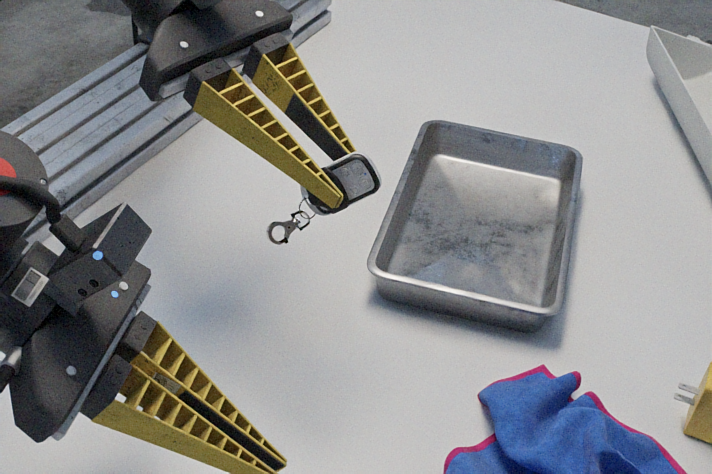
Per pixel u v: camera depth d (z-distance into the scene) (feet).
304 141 3.239
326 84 3.547
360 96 3.495
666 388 2.454
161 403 1.806
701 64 3.689
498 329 2.586
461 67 3.718
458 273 2.741
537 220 2.962
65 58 8.146
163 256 2.730
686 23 9.514
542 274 2.762
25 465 2.138
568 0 9.738
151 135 3.048
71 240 1.553
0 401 2.277
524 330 2.559
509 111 3.482
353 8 4.063
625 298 2.718
